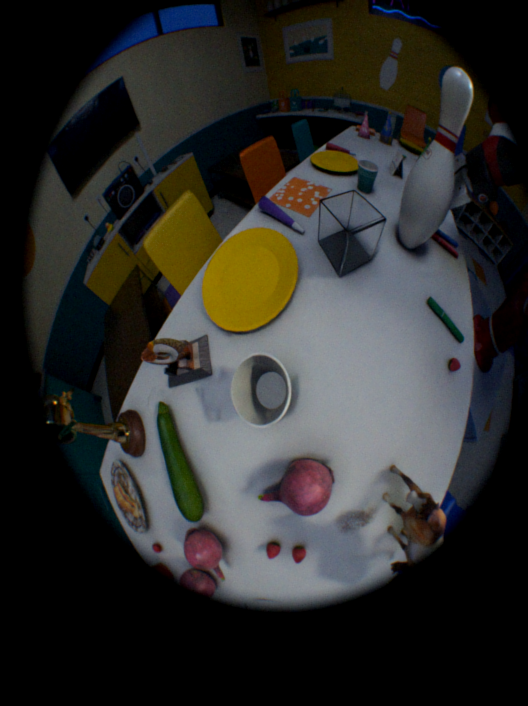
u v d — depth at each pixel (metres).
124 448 0.132
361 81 1.125
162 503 0.110
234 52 1.035
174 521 0.093
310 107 1.711
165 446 0.153
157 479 0.138
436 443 0.117
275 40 1.082
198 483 0.150
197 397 0.229
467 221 1.108
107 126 0.440
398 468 0.125
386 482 0.120
